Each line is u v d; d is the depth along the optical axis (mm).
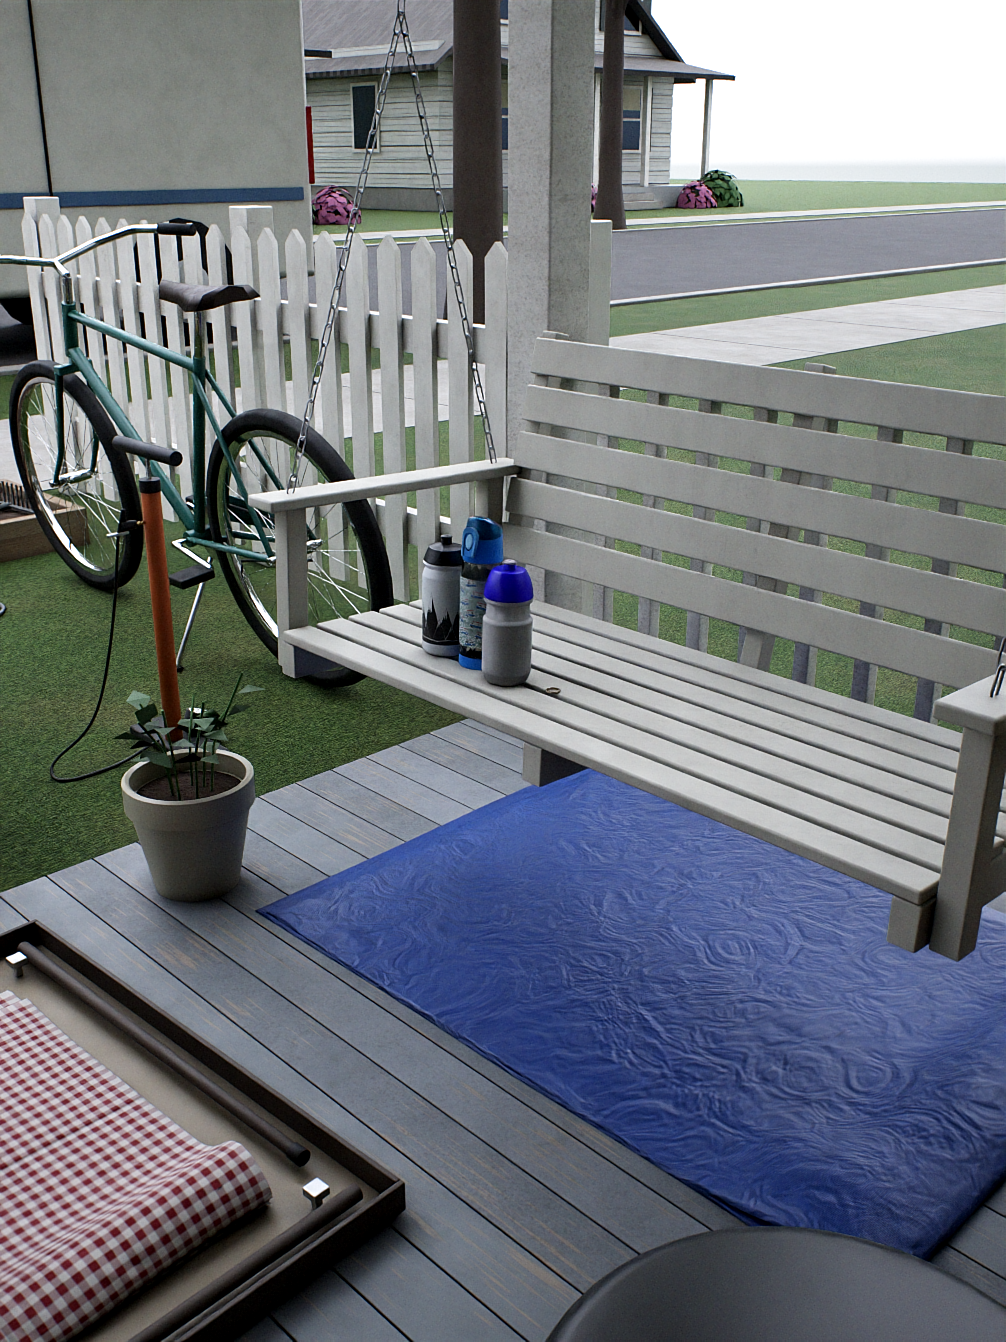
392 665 2052
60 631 3562
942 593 1886
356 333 3461
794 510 2053
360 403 3521
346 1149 1642
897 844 1521
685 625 3598
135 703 2264
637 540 2267
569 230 2611
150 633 3546
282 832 2502
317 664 2226
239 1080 1786
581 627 2270
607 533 2313
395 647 2135
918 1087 1779
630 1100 1787
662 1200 1620
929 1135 1676
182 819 2173
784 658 3361
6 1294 1423
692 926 2191
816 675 3251
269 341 3748
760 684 2022
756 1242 906
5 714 3033
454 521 3366
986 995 1999
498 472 2437
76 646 3453
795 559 2052
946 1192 1599
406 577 3581
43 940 2116
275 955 2117
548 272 2606
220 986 2039
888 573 1944
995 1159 1653
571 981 2046
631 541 2276
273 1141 1670
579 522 2357
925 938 1448
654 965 2086
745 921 2205
